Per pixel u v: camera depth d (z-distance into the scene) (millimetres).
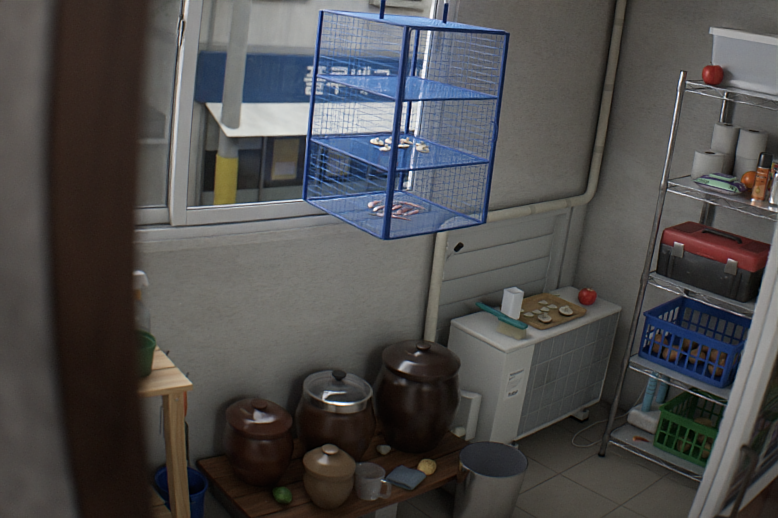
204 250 2198
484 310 3215
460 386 2859
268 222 2371
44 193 348
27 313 343
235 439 2092
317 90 2338
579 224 3508
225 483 2094
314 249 2490
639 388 3233
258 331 2358
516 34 3044
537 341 2835
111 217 371
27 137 342
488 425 2745
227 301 2267
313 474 2047
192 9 2125
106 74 364
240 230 2301
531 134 3183
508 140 3090
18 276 340
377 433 2605
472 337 2836
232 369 2294
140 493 385
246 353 2330
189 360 2178
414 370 2465
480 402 2776
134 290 383
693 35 3232
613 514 2426
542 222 3402
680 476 2702
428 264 2866
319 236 2499
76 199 357
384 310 2737
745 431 1204
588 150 3474
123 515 375
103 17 360
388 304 2748
